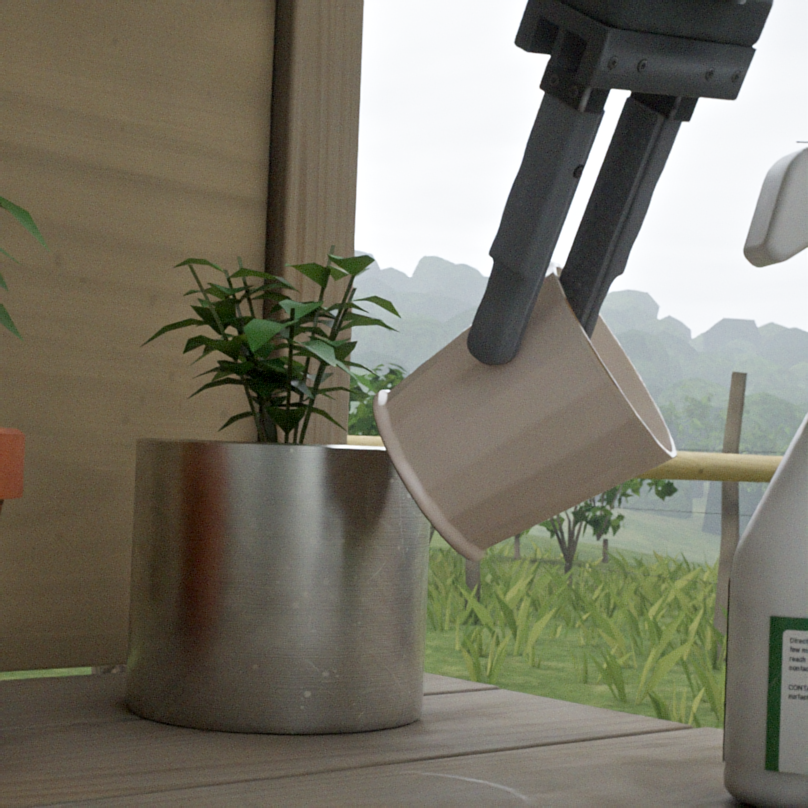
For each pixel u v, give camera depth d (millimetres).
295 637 666
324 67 915
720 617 8768
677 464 2569
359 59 931
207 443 672
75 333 832
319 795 552
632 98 592
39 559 820
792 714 543
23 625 814
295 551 666
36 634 819
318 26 912
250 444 667
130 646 707
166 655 680
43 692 751
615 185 600
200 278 880
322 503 669
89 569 838
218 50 887
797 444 566
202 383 882
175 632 677
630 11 528
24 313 814
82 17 833
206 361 883
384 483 684
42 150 819
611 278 613
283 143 903
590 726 719
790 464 563
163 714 679
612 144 600
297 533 666
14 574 811
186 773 580
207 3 882
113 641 847
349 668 673
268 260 909
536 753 647
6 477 587
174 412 870
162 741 641
